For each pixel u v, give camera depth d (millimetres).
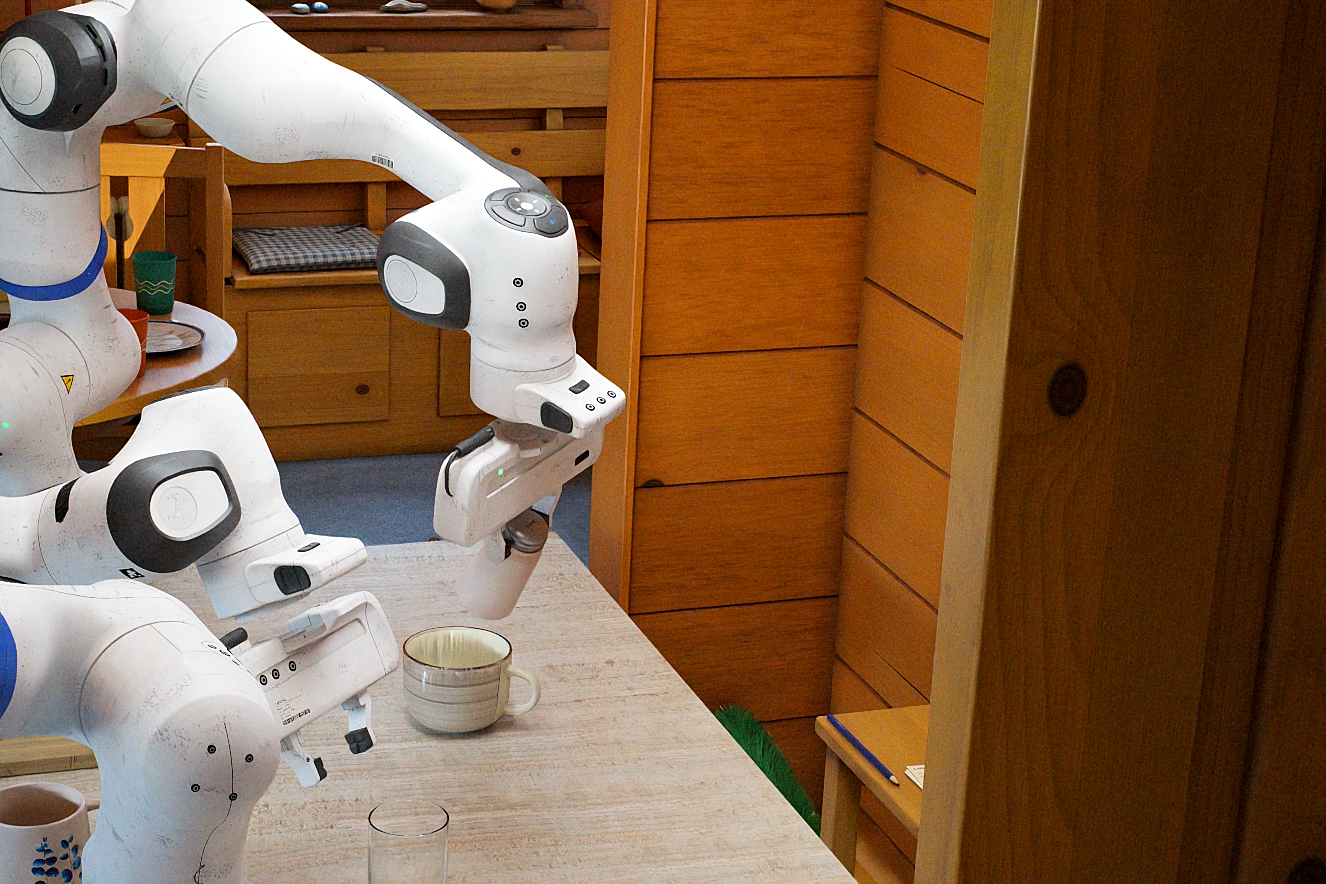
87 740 1638
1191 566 1011
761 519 3157
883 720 2653
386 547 2917
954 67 2819
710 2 2910
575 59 5974
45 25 2093
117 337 2345
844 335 3114
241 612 1898
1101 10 915
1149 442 984
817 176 3030
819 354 3110
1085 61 920
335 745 2396
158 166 4712
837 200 3050
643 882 2161
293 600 1914
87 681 1620
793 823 2284
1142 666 1019
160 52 2084
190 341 3954
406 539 5191
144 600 1666
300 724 1902
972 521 984
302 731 2422
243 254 5539
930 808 1039
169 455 1848
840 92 3005
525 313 1965
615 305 3049
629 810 2293
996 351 955
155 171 4714
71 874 2027
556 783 2339
